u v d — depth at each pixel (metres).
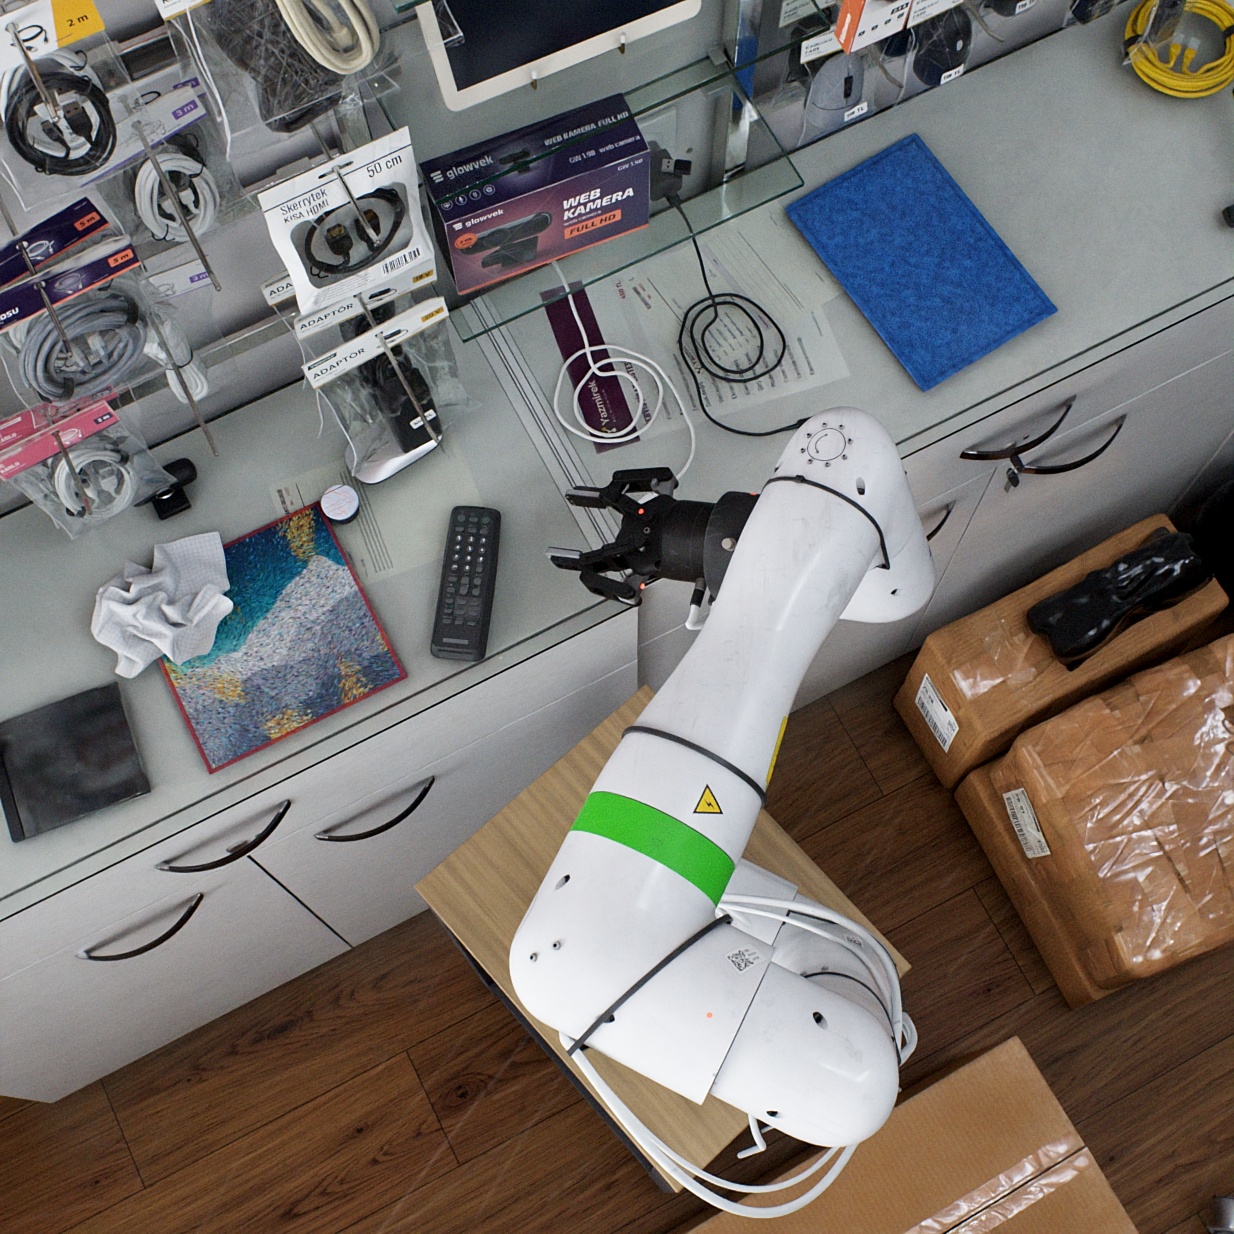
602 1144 2.532
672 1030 1.158
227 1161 2.522
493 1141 2.533
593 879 1.189
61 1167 2.518
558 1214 2.501
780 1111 1.165
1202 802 2.301
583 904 1.182
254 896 2.048
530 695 1.874
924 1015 2.595
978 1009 2.598
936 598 2.496
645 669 2.058
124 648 1.706
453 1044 2.578
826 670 2.560
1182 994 2.607
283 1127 2.538
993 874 2.665
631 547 1.540
